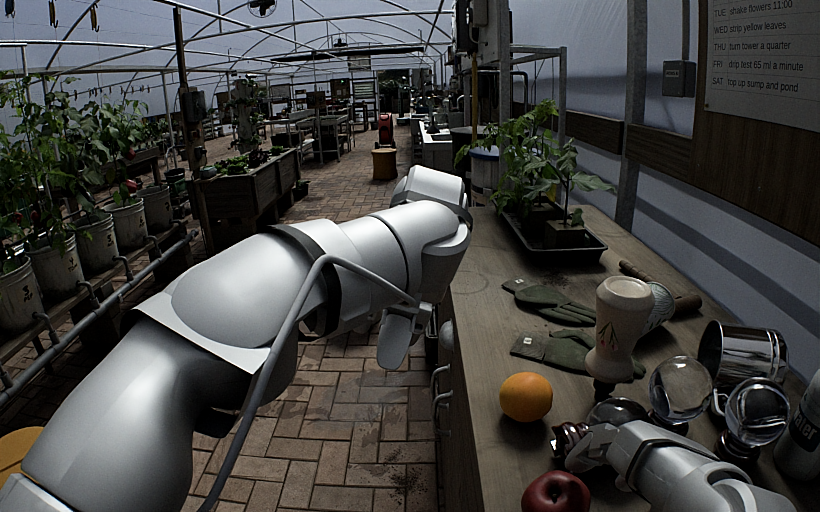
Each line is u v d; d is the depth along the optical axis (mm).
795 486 300
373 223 243
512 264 929
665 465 198
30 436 937
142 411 132
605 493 368
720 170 725
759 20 528
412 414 1633
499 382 561
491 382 563
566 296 776
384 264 230
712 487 156
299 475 1347
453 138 2096
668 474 192
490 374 580
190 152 2796
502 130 1235
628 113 1164
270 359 163
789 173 526
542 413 456
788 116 509
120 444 119
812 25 409
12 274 1358
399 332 307
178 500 131
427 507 1208
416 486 1292
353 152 8321
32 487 95
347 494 1269
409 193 282
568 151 856
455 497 755
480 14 1522
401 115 13588
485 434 472
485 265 932
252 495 1253
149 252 2868
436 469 1361
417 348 2068
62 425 116
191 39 3775
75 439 113
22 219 2254
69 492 99
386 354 299
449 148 2771
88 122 1660
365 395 1754
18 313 1399
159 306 170
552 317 696
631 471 218
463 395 634
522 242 938
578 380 547
